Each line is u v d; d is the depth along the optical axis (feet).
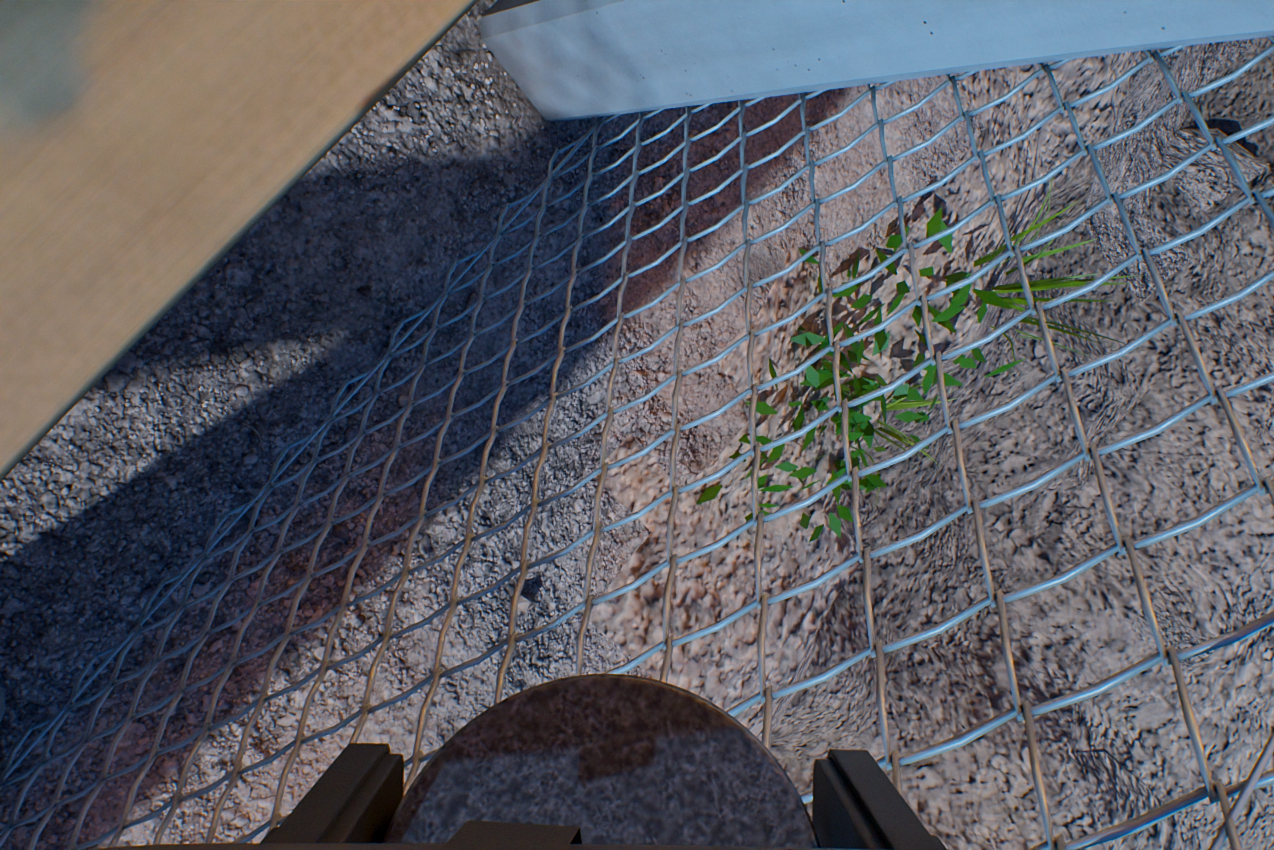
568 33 3.158
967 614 1.460
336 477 3.438
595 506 2.086
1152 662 1.268
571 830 0.291
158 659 2.754
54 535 3.020
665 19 2.824
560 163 3.459
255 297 3.228
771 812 0.458
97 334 0.678
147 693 3.215
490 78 3.534
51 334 0.663
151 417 3.117
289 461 3.117
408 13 0.757
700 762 0.461
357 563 2.482
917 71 2.410
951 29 2.254
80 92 0.654
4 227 0.641
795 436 1.917
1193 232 1.689
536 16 3.221
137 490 3.123
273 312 3.263
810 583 1.657
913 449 1.723
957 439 1.661
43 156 0.648
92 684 3.127
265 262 3.230
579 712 0.461
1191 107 1.858
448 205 3.517
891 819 0.427
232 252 3.176
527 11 3.259
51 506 3.006
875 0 2.321
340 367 3.396
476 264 3.599
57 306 0.663
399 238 3.443
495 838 0.281
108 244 0.674
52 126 0.648
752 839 0.454
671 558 1.864
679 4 2.740
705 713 0.467
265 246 3.224
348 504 3.472
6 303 0.648
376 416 3.478
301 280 3.295
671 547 1.884
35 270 0.654
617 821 0.449
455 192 3.525
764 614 1.651
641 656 1.761
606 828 0.448
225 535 3.276
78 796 2.545
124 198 0.675
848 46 2.483
